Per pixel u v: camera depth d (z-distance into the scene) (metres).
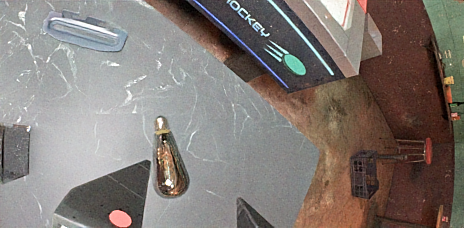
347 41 0.568
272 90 1.432
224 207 0.372
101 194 0.054
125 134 0.300
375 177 1.898
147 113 0.322
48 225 0.215
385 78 2.083
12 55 0.210
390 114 2.493
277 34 0.629
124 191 0.063
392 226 2.205
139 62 0.323
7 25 0.203
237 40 0.757
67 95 0.258
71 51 0.264
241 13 0.626
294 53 0.661
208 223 0.351
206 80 0.384
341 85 1.965
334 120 1.812
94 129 0.276
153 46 0.338
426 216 1.863
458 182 1.696
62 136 0.248
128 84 0.310
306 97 1.622
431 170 2.149
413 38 1.471
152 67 0.334
